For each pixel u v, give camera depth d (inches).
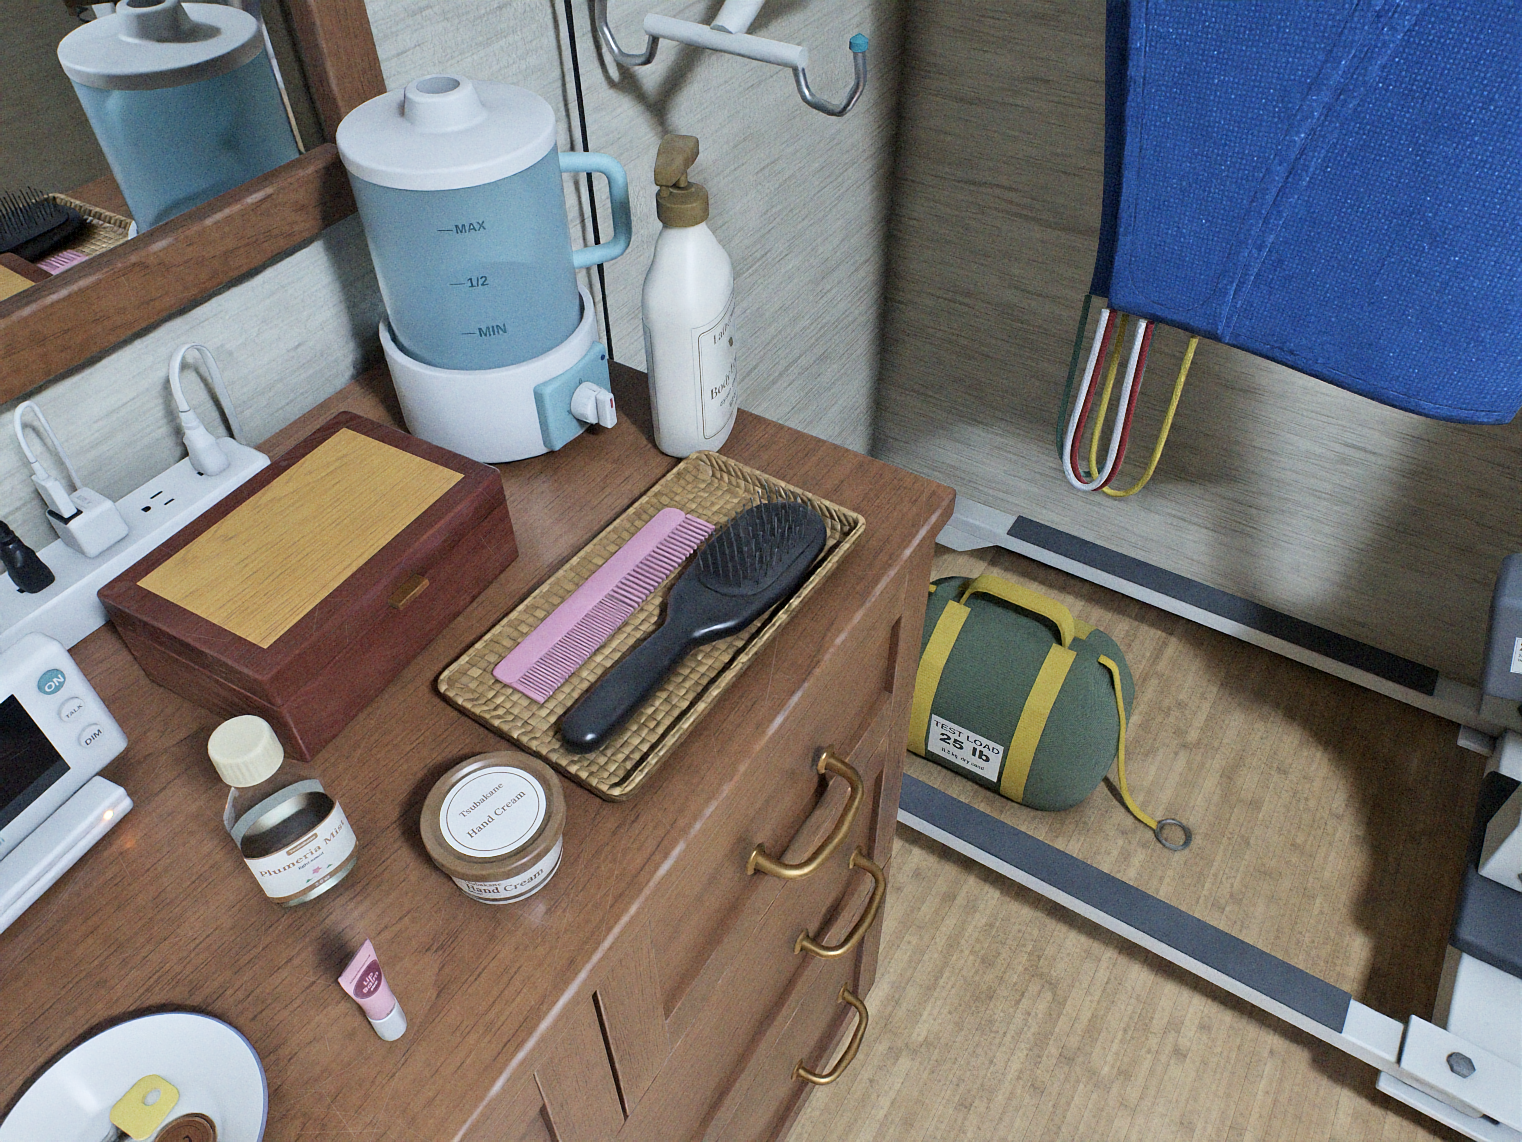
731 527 28.13
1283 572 67.03
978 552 77.01
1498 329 38.61
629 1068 25.79
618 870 22.37
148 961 21.23
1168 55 37.09
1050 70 56.47
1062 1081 52.13
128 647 26.83
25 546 25.75
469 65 34.88
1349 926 57.33
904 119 62.42
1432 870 59.49
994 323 67.33
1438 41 34.98
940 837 54.78
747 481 30.19
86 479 29.22
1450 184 36.84
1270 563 67.13
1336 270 40.63
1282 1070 52.38
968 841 53.64
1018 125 59.08
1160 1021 54.03
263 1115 18.29
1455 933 49.12
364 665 24.78
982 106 59.52
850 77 56.01
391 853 22.74
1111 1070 52.45
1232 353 60.34
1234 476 64.84
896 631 31.97
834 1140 50.48
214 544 25.04
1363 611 65.72
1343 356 42.14
